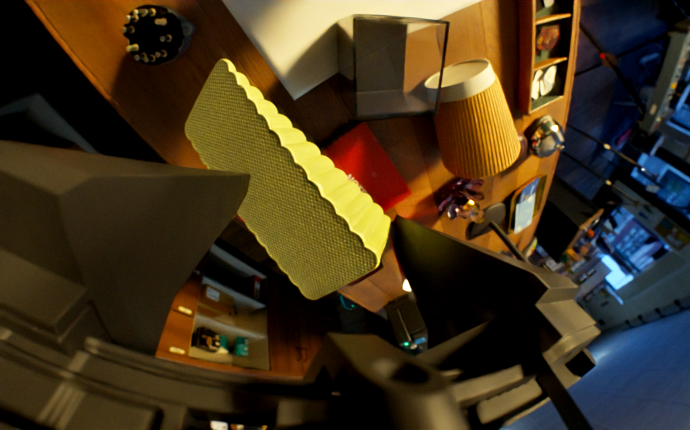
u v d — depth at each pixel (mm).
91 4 93
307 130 241
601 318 5175
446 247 80
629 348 2656
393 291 577
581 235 1791
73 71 559
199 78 171
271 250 102
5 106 323
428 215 407
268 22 164
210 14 143
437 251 84
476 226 477
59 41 93
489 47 240
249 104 84
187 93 174
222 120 90
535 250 3563
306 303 1992
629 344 2799
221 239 1448
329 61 203
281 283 1804
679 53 566
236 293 1296
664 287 2816
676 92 1365
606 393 1954
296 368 1337
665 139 2239
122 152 869
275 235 98
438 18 204
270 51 180
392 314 596
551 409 2680
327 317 2201
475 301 64
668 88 696
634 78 1851
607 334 4416
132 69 140
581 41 1326
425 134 294
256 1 150
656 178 947
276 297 1633
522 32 230
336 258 92
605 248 4018
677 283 2497
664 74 686
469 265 69
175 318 787
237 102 86
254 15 157
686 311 1953
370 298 562
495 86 193
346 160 267
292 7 163
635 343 2628
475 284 65
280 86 203
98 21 104
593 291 2841
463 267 71
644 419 1008
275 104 212
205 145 97
